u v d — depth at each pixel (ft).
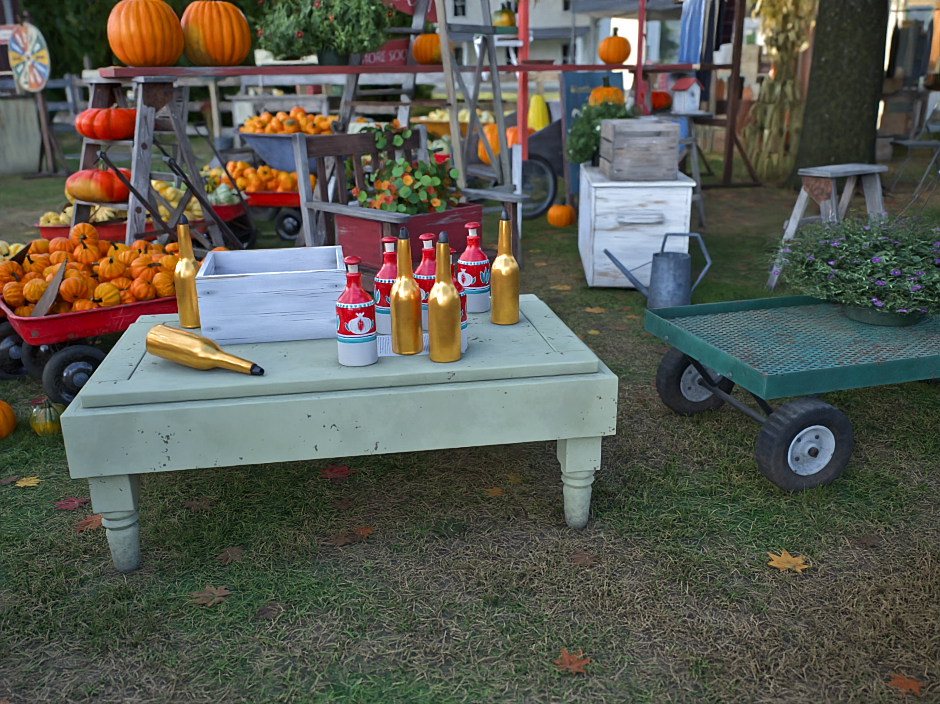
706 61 25.570
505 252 7.158
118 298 9.276
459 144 14.284
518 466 7.900
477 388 6.143
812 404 7.079
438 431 6.198
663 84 27.361
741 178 28.602
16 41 30.674
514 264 7.185
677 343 8.102
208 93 51.655
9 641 5.525
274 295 6.811
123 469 5.900
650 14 47.106
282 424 5.987
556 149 21.060
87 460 5.839
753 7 44.217
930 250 8.055
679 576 6.094
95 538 6.771
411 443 6.193
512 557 6.429
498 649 5.396
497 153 22.288
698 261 16.295
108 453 5.847
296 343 6.886
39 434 8.629
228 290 6.733
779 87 27.201
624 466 7.833
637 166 13.488
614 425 6.418
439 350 6.307
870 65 23.728
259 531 6.853
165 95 12.468
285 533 6.765
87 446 5.808
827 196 12.843
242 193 17.386
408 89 16.360
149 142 12.353
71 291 9.099
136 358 6.547
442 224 11.409
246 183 18.497
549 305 13.336
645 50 47.635
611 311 12.943
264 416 5.947
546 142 20.883
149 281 9.522
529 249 17.603
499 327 7.241
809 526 6.748
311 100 35.988
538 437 6.346
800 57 35.422
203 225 13.248
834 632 5.499
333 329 6.988
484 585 6.054
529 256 16.911
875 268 7.963
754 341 8.008
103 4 56.368
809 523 6.842
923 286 7.732
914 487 7.308
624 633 5.529
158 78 12.193
